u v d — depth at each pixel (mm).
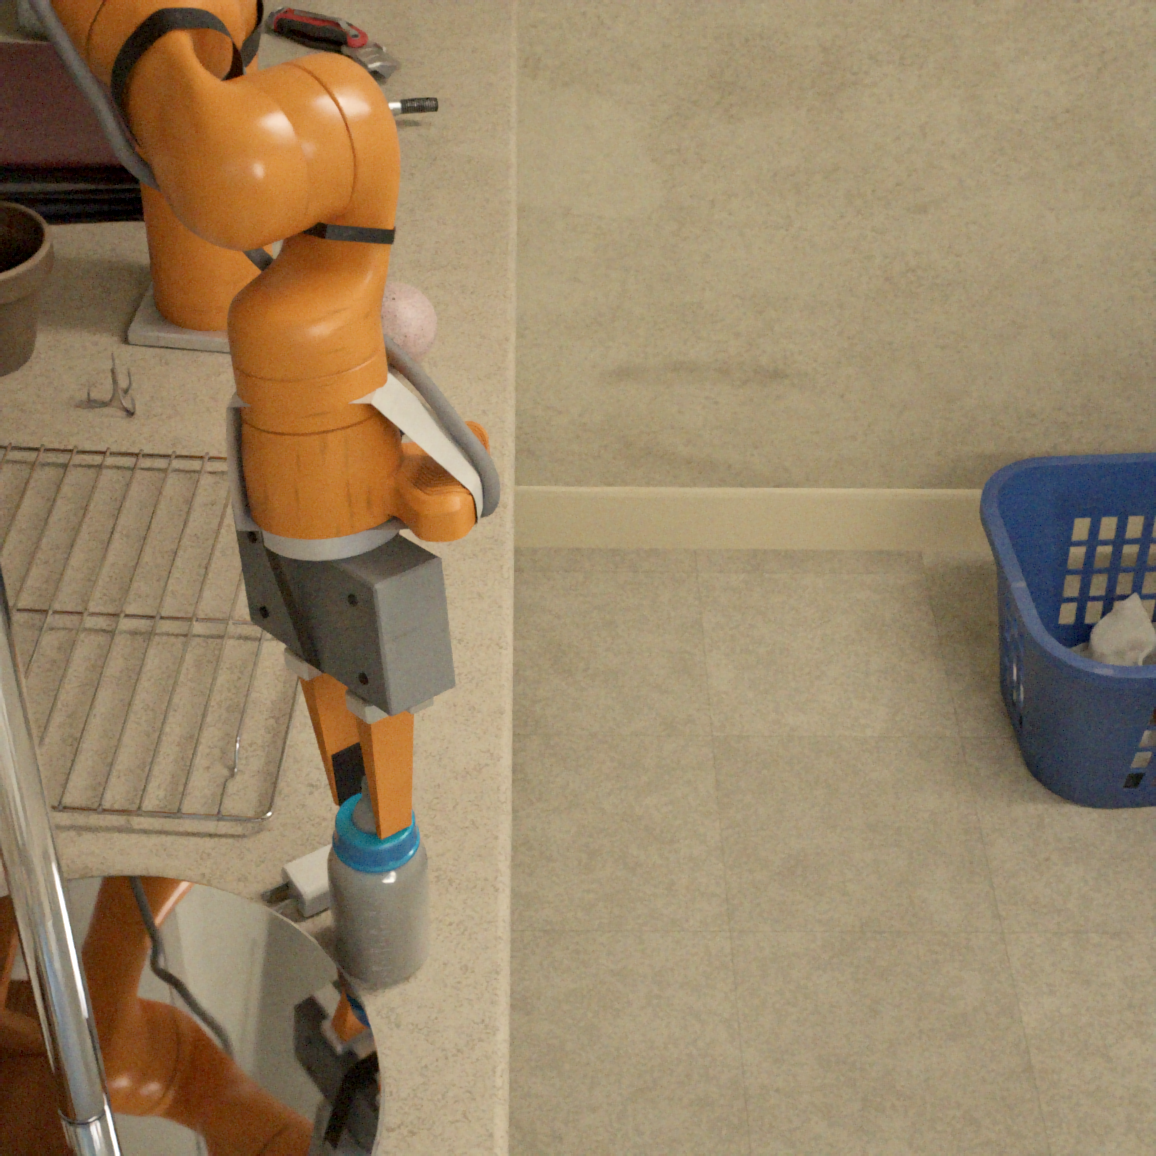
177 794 1235
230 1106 1038
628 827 2455
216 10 919
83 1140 1022
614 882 2391
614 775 2518
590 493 2776
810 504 2790
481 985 1133
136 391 1536
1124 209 2508
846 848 2436
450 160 1794
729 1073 2197
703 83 2396
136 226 1706
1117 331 2622
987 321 2611
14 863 905
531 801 2484
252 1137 1025
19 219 1541
